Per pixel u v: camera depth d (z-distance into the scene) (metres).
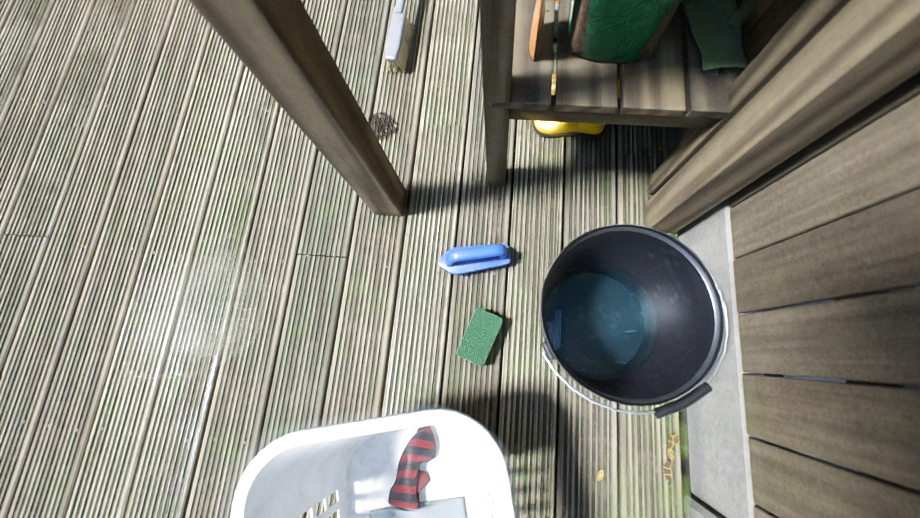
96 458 0.799
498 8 0.442
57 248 0.919
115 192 0.959
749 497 0.611
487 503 0.693
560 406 0.792
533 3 0.651
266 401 0.819
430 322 0.846
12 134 1.006
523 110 0.640
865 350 0.436
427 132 0.960
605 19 0.534
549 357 0.576
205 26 1.068
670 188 0.755
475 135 0.951
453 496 0.753
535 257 0.873
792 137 0.486
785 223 0.575
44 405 0.836
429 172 0.932
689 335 0.638
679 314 0.676
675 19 0.632
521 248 0.879
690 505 0.744
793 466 0.528
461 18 1.040
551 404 0.795
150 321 0.867
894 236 0.412
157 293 0.885
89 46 1.065
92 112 1.011
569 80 0.611
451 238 0.888
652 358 0.715
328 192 0.931
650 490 0.749
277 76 0.449
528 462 0.768
